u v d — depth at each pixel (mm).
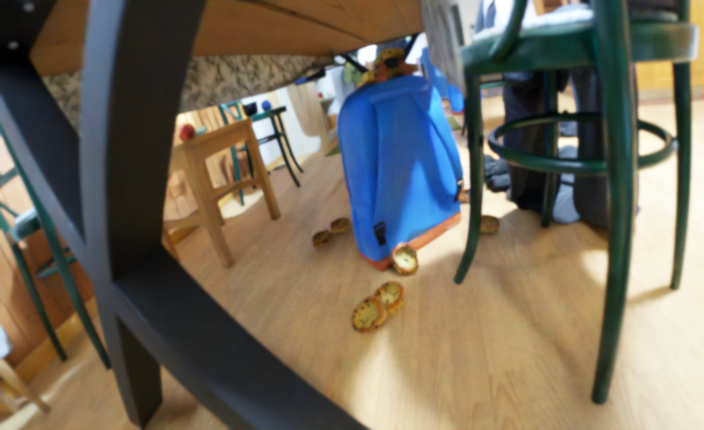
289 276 864
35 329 658
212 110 1813
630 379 296
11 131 236
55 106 288
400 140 694
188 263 1157
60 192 237
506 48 271
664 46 180
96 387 561
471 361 450
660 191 640
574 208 657
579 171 294
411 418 393
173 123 227
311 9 820
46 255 746
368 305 622
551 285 529
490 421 346
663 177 694
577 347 387
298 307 720
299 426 256
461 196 962
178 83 207
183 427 445
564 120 513
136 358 329
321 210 1281
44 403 473
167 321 246
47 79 409
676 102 295
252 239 1201
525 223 758
